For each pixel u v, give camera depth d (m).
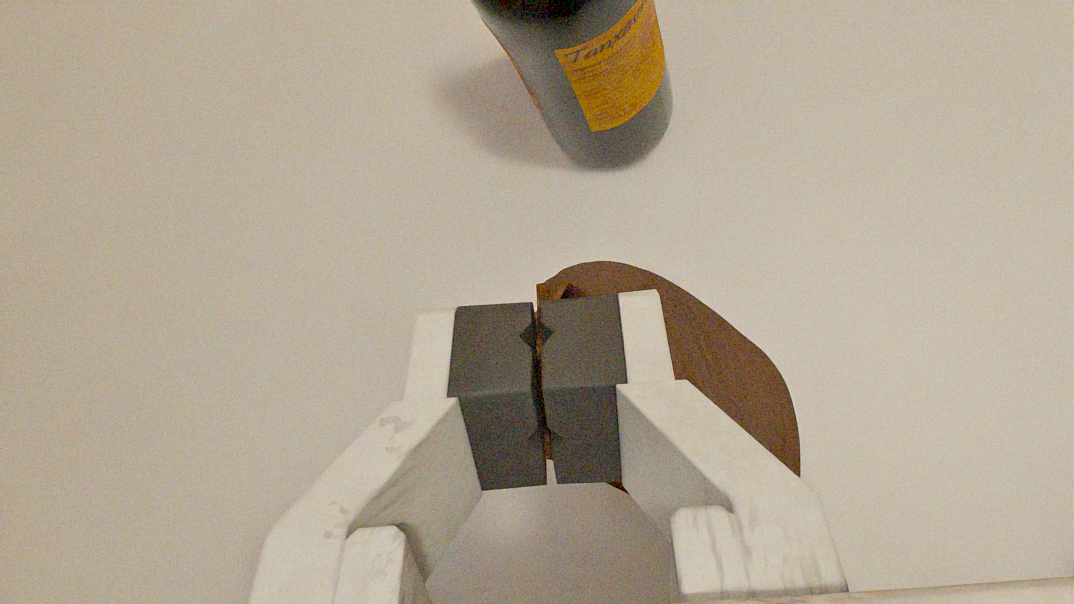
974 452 0.357
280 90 0.483
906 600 0.059
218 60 0.498
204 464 0.449
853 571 0.360
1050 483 0.347
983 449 0.356
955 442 0.359
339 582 0.073
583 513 0.394
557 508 0.397
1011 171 0.374
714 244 0.402
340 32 0.480
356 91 0.469
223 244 0.473
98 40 0.526
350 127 0.466
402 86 0.462
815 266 0.388
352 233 0.453
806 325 0.384
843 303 0.382
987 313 0.366
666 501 0.089
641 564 0.383
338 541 0.076
